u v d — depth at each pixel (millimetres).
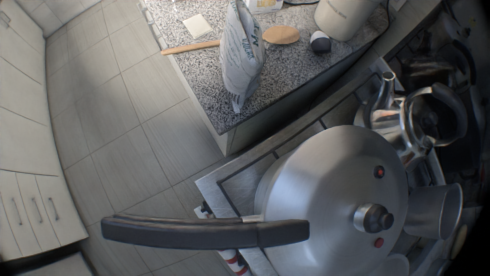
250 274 437
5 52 770
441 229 207
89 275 763
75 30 1525
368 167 182
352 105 428
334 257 151
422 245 469
